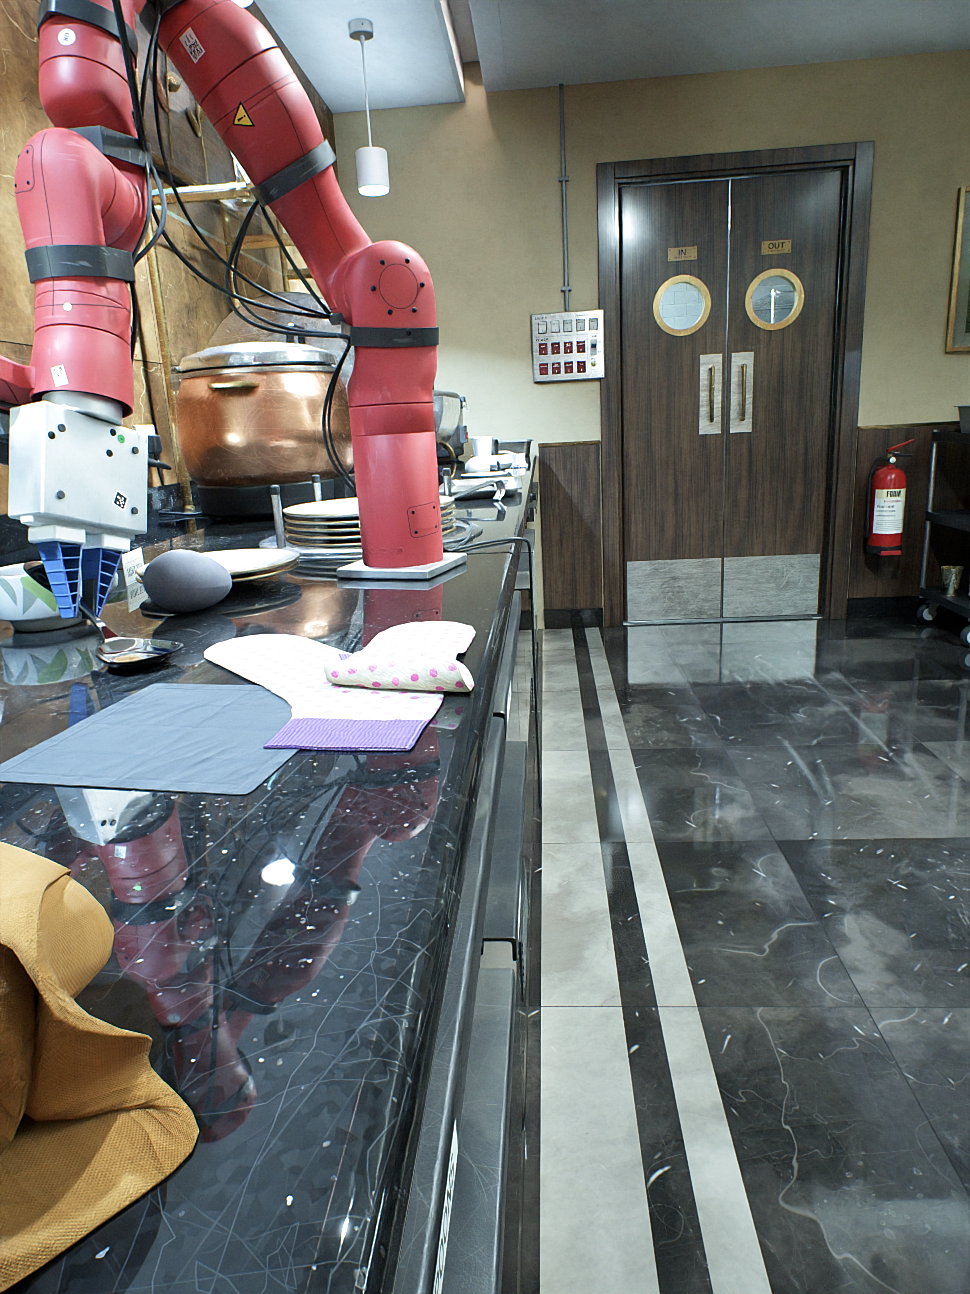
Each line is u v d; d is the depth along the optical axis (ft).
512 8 9.446
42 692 1.836
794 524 13.210
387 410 2.822
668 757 8.417
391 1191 0.617
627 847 6.722
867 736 8.661
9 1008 0.594
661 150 11.847
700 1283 3.343
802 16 10.041
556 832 7.028
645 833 6.928
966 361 12.292
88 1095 0.658
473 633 2.113
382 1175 0.621
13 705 1.755
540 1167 3.900
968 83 11.376
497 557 3.290
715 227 12.175
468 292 12.522
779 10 9.855
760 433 12.885
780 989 4.995
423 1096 0.724
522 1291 3.351
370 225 12.372
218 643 2.145
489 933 2.167
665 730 9.130
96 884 1.027
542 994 5.067
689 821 7.088
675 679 10.834
